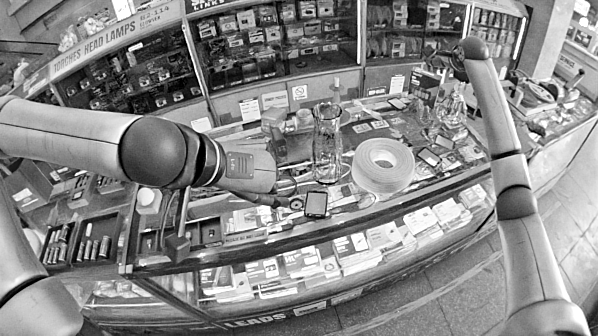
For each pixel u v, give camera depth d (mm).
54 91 1290
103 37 1268
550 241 1136
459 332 965
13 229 137
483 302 1042
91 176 739
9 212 143
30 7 4173
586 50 2301
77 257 509
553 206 1322
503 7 1612
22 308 98
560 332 92
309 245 567
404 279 1202
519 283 180
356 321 1160
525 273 181
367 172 592
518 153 318
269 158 350
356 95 2120
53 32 5295
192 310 782
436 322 1051
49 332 106
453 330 986
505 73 2274
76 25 5599
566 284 867
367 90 2076
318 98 2061
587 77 2340
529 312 131
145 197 609
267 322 1128
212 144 272
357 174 621
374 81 2025
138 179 206
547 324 104
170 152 212
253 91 1897
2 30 3558
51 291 136
